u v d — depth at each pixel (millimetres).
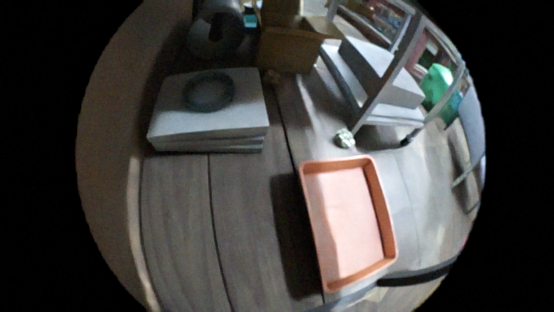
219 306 239
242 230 334
